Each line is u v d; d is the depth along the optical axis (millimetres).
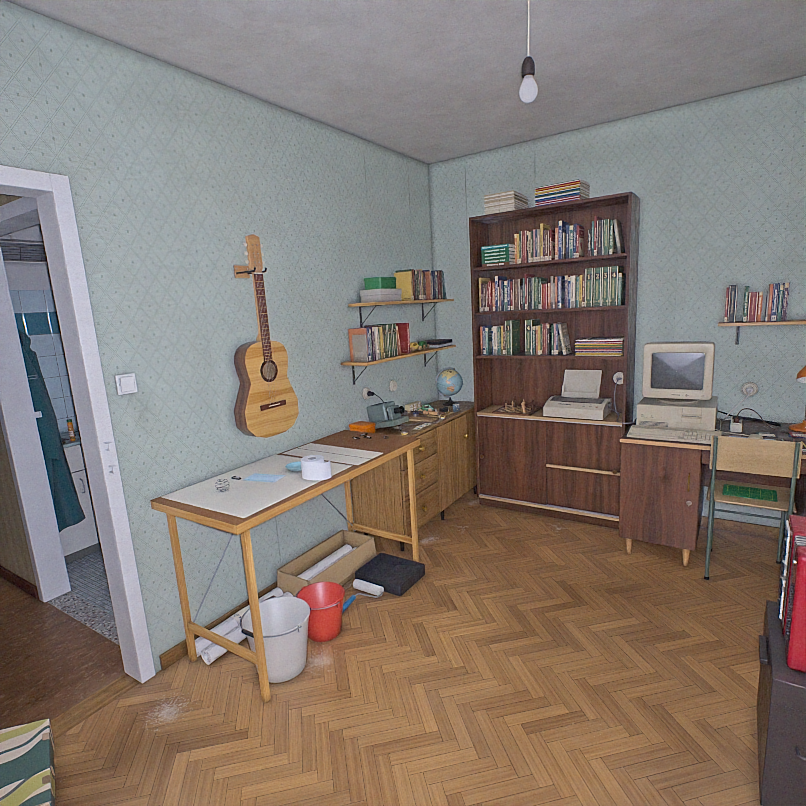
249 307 2579
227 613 2571
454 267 3980
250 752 1828
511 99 2749
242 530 1872
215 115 2349
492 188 3693
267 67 2230
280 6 1793
